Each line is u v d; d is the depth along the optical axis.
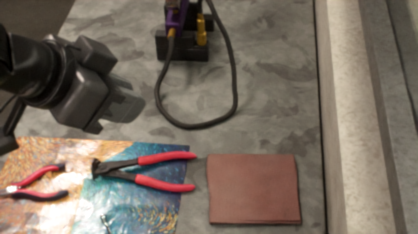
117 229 0.878
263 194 0.921
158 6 1.350
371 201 0.735
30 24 2.884
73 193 0.929
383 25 0.953
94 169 0.961
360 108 0.867
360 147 0.806
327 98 0.998
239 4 1.360
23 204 0.911
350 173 0.770
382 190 0.749
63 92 0.526
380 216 0.718
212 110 1.083
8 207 0.907
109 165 0.952
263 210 0.900
